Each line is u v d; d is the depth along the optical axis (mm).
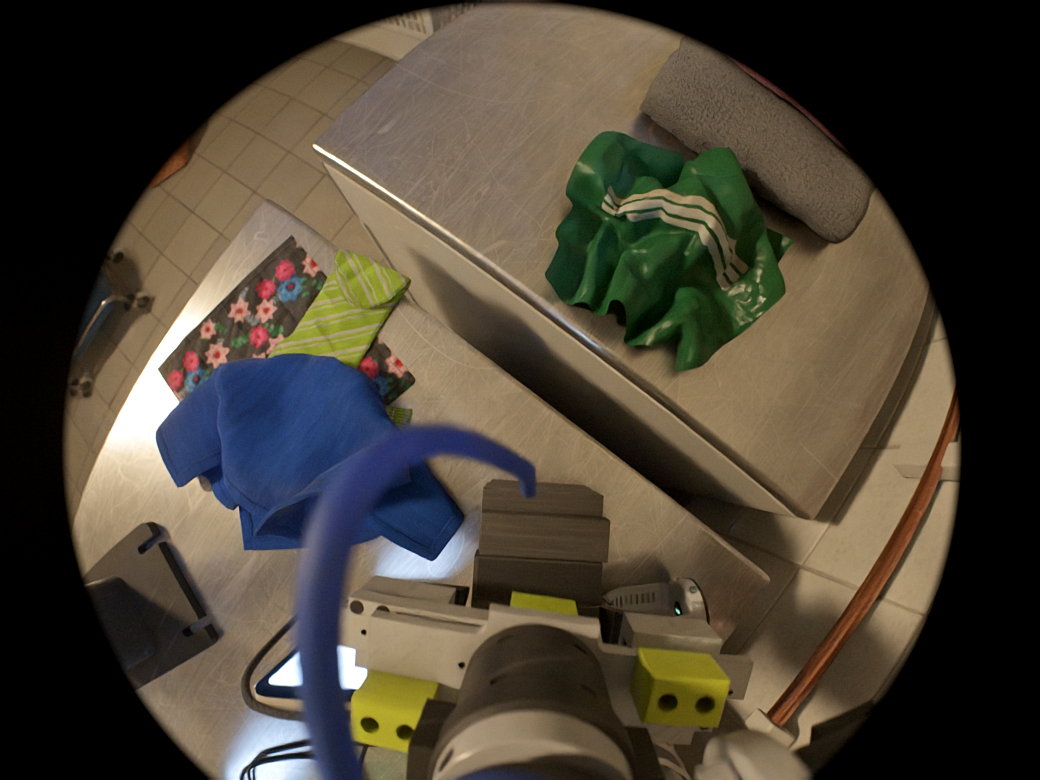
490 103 318
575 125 318
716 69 256
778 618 348
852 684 238
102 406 1288
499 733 92
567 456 316
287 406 298
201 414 296
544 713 98
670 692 128
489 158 317
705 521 587
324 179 1293
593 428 628
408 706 136
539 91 318
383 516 299
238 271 317
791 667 299
